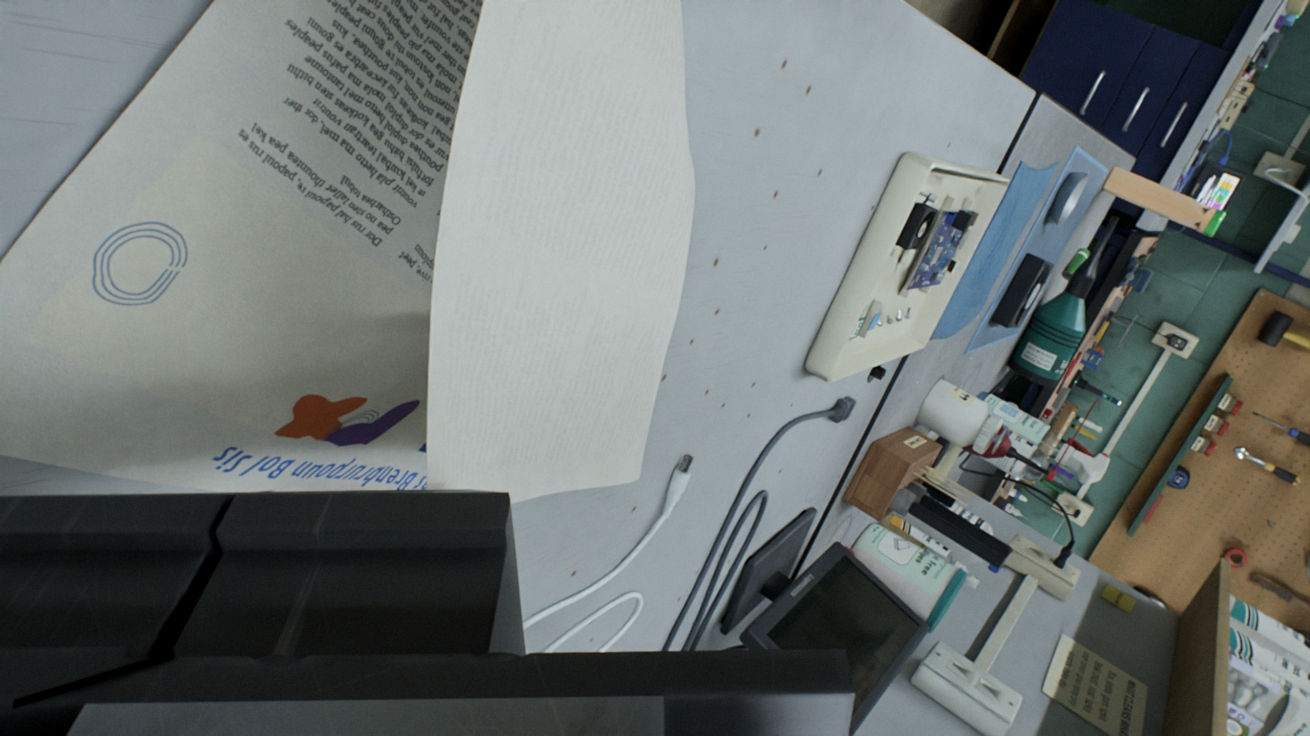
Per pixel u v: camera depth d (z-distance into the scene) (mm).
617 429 275
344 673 68
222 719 65
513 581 88
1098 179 1348
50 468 224
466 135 169
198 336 223
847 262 629
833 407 786
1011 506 3223
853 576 887
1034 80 2669
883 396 942
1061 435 3103
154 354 220
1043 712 1202
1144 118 2543
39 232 192
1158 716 1306
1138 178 1410
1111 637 1474
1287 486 2986
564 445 247
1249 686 1258
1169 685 1404
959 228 752
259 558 83
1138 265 2776
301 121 212
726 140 412
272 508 85
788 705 68
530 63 183
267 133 209
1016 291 1171
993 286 1108
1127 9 3078
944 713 1116
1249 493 3040
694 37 353
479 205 179
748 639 780
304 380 248
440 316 169
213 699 66
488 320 192
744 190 451
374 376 259
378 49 219
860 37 471
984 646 1269
